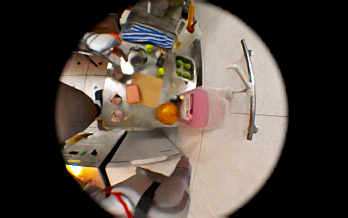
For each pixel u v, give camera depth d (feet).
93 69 2.428
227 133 0.830
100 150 1.241
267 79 0.390
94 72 2.477
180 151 2.015
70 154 0.740
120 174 1.008
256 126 0.504
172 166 1.470
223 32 0.715
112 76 0.841
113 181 0.939
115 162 1.145
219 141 0.932
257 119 0.504
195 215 0.955
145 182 0.235
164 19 1.052
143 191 0.184
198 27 1.222
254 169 0.436
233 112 0.771
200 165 1.219
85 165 0.707
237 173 0.591
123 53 0.587
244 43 0.422
